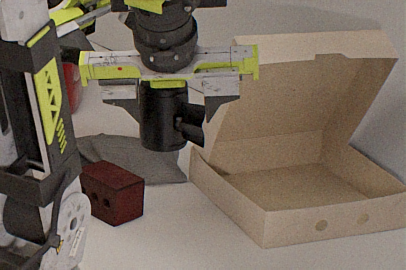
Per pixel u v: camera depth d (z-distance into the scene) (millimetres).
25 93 866
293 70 1276
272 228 1179
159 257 1168
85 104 1619
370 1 1340
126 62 1065
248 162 1383
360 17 1360
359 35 1237
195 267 1148
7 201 907
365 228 1221
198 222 1250
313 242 1206
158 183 1345
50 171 857
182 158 1428
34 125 885
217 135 1341
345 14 1381
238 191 1220
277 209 1284
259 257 1171
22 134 902
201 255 1174
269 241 1186
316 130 1397
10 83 868
